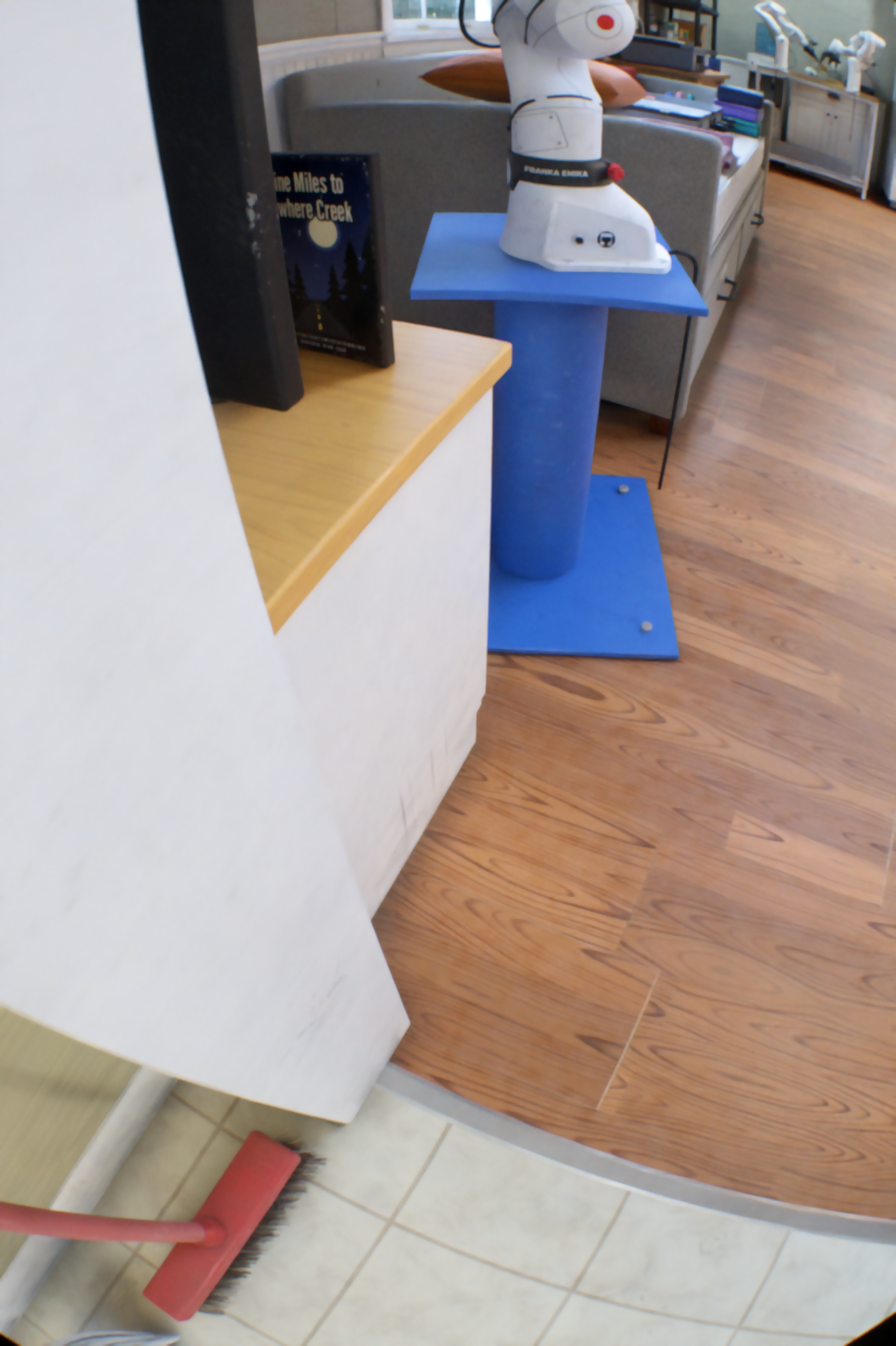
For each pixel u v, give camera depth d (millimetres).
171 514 169
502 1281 557
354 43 1288
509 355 594
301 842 312
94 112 94
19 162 87
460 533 675
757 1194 591
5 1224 268
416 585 622
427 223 1330
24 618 136
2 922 151
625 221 730
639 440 1470
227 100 267
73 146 95
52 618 144
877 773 942
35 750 150
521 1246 587
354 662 562
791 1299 479
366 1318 527
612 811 942
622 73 1126
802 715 1018
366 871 774
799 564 1225
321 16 1160
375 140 1213
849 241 2728
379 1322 523
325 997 428
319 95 1204
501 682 1084
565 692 1068
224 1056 309
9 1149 457
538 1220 608
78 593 149
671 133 956
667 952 811
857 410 1593
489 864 903
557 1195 627
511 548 1163
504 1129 683
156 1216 600
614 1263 560
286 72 1184
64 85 84
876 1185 559
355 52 1323
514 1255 580
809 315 1986
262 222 330
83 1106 566
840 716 1012
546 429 965
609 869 889
